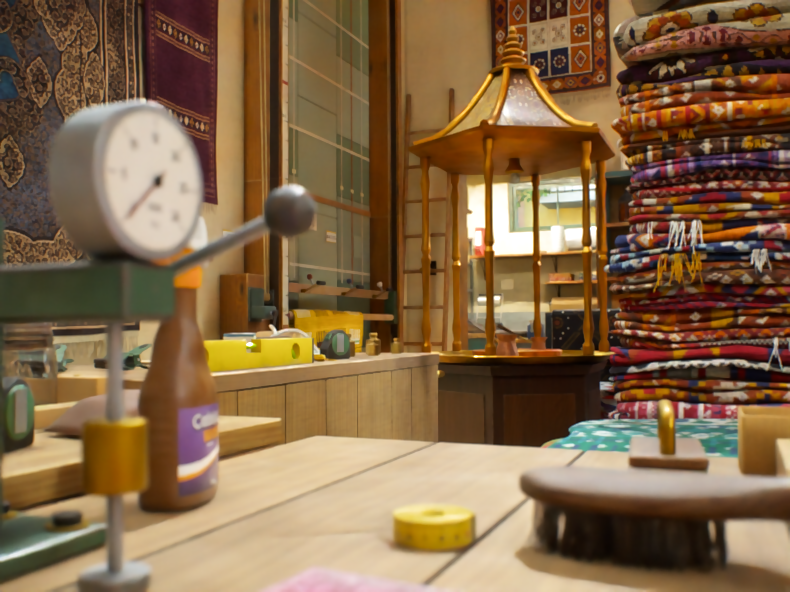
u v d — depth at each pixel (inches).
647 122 54.28
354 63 209.44
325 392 61.73
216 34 151.29
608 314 143.69
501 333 330.47
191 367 22.87
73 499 26.21
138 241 14.95
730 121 53.39
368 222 215.53
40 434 32.94
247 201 161.14
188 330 23.24
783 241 51.83
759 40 52.74
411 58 242.47
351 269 205.43
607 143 102.63
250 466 29.49
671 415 24.16
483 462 30.08
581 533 17.31
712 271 53.96
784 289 51.69
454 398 101.53
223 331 152.66
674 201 54.78
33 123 110.71
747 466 25.81
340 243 199.99
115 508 15.46
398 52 214.67
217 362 51.04
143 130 15.13
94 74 121.58
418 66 241.47
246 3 162.63
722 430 43.31
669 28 54.48
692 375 54.15
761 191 52.86
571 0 220.70
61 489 25.75
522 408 96.35
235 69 159.71
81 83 119.23
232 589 15.57
